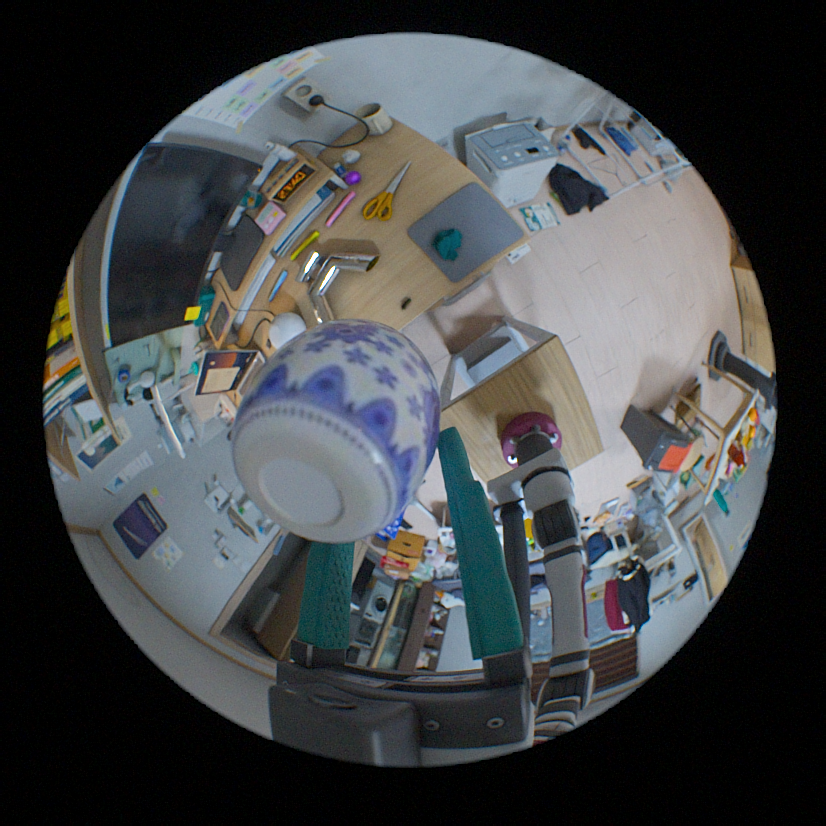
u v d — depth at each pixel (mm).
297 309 579
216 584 943
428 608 2321
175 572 674
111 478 363
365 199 399
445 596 2235
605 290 825
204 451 1550
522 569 284
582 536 1659
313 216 433
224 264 438
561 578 190
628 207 488
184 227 189
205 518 1244
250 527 1586
